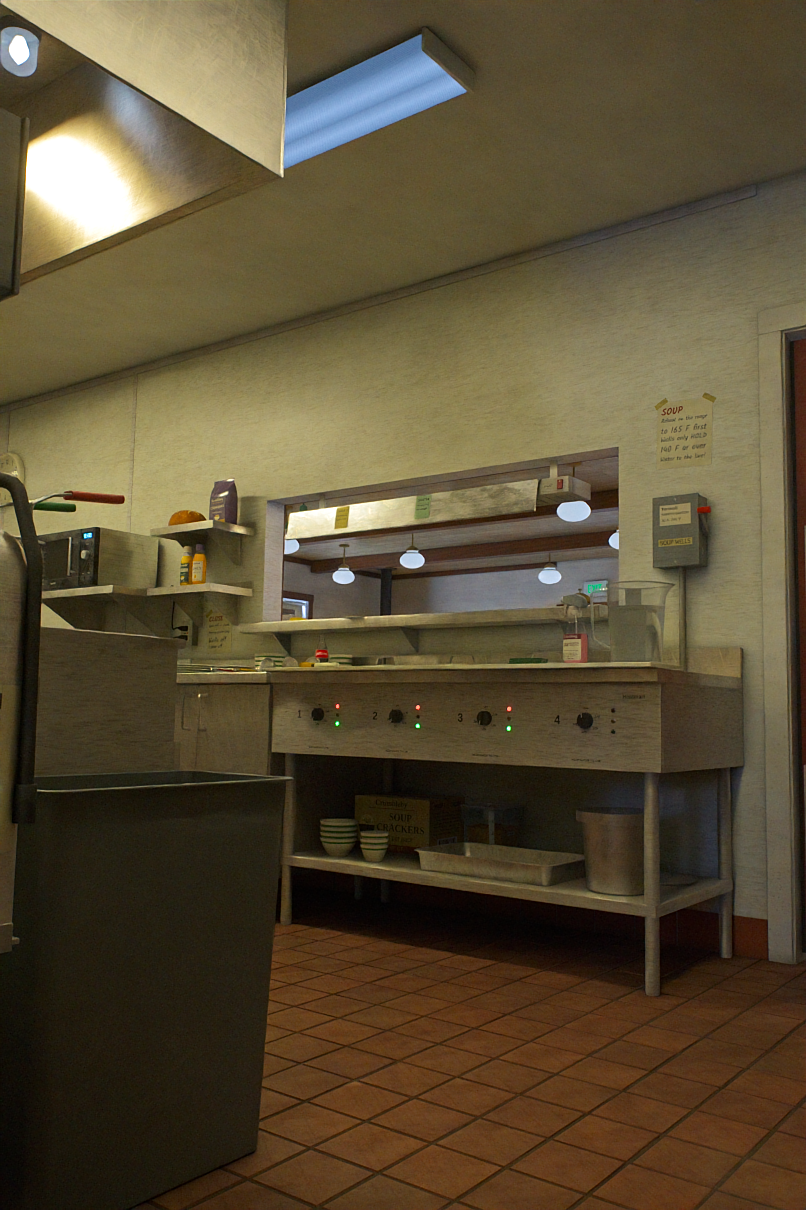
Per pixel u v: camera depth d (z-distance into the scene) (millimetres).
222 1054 1696
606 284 3819
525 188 3561
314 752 3569
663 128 3182
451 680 3223
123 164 2702
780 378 3376
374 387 4467
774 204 3458
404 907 3995
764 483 3375
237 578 4878
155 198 2604
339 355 4611
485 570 13756
